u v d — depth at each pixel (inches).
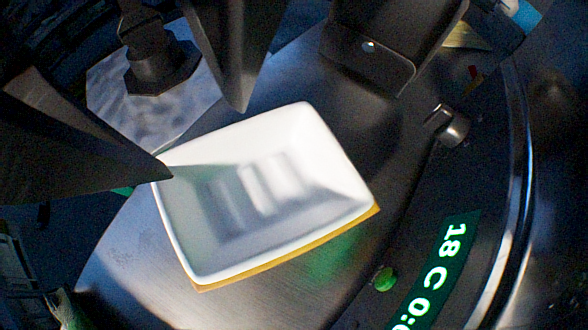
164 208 4.07
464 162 4.08
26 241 23.93
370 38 6.62
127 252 5.03
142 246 5.22
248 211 5.27
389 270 3.93
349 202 4.86
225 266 3.79
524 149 2.31
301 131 5.78
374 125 7.74
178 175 4.98
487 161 3.21
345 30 6.91
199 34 2.32
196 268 3.70
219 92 16.27
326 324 4.78
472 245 2.39
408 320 2.33
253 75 2.62
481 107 4.35
